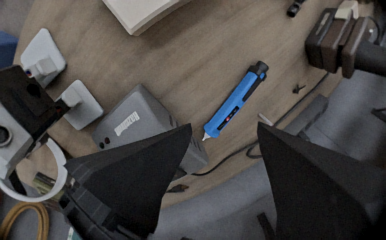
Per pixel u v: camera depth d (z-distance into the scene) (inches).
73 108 5.31
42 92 2.66
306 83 7.79
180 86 6.13
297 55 6.18
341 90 8.95
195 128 7.86
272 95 7.65
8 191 1.97
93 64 4.64
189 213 14.13
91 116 5.77
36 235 15.46
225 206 12.11
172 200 14.96
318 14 4.51
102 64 4.75
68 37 3.65
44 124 2.59
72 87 4.69
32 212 20.40
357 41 2.43
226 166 11.72
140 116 4.65
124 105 4.79
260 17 4.69
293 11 4.06
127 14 2.92
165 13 3.70
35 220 19.34
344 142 6.68
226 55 5.63
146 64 5.22
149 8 2.96
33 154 6.51
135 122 4.71
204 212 13.07
